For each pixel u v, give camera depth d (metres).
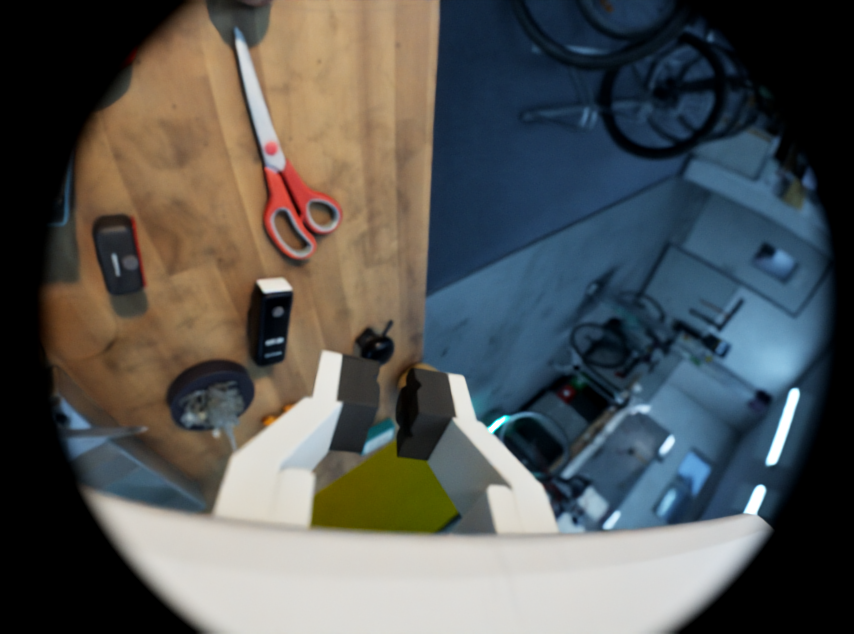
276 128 0.286
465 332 2.532
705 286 5.070
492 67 1.338
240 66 0.235
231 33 0.222
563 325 4.058
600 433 5.293
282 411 0.505
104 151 0.210
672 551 0.057
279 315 0.350
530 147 1.790
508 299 2.680
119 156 0.220
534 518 0.064
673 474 4.973
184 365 0.356
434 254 1.793
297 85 0.276
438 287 1.983
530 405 5.103
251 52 0.239
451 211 1.688
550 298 3.260
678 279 5.376
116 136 0.211
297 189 0.320
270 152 0.285
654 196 3.603
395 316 0.550
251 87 0.248
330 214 0.372
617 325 4.095
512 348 3.379
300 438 0.061
